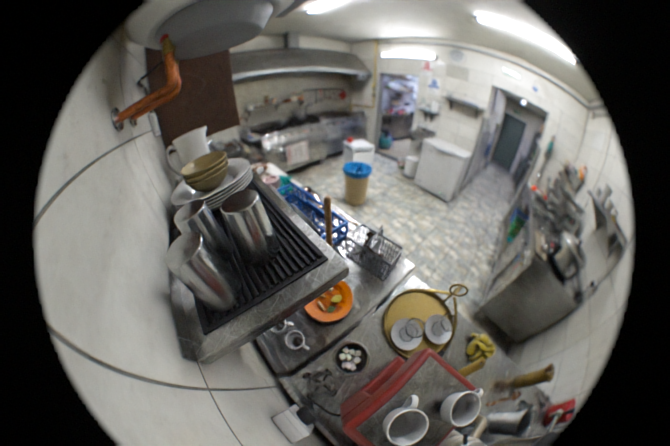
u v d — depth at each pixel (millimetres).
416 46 1708
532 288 709
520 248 994
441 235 2048
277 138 2482
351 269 740
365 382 407
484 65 1143
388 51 2121
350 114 3403
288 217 340
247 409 166
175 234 307
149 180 238
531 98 866
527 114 2468
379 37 1949
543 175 1288
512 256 1111
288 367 469
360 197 2356
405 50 1903
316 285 243
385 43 2009
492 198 2772
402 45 1859
